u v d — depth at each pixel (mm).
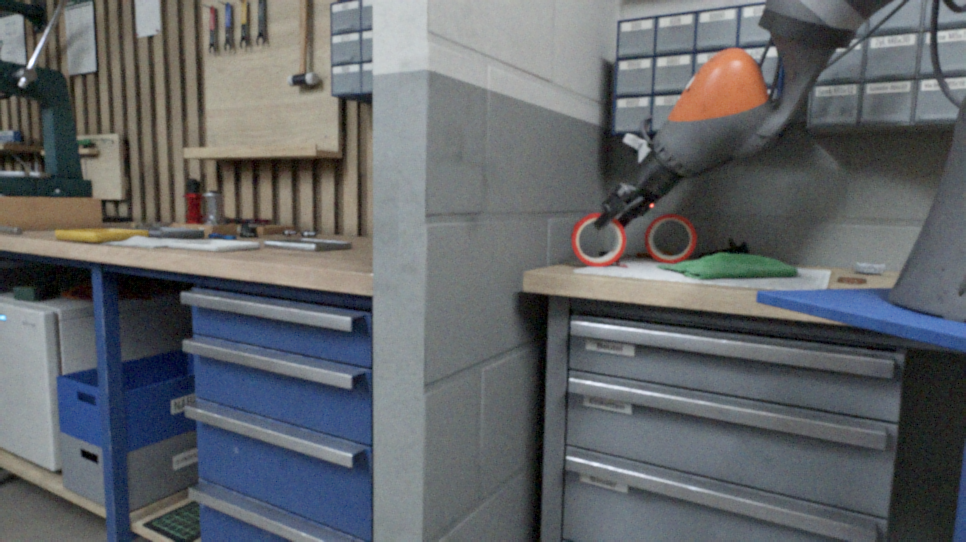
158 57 2337
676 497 1032
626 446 1067
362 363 1089
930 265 507
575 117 1309
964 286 474
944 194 520
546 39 1160
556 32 1196
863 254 1257
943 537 1235
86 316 1862
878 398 873
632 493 1070
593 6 1347
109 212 2600
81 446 1706
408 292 903
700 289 936
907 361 1237
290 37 1938
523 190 1128
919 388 1231
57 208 1914
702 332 985
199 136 2270
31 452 1869
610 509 1094
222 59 2104
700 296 937
